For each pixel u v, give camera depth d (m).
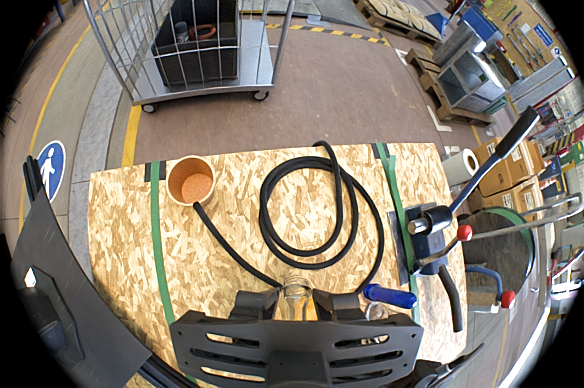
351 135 1.248
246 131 1.103
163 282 0.263
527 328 1.188
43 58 0.827
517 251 0.560
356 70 1.467
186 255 0.288
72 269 0.182
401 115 1.425
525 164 0.842
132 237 0.272
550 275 0.322
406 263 0.359
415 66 1.752
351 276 0.335
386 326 0.091
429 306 0.346
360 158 0.410
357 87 1.402
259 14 1.481
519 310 1.219
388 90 1.483
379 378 0.084
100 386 0.113
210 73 0.915
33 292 0.104
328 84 1.343
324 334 0.090
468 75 1.319
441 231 0.347
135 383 0.174
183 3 0.866
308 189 0.366
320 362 0.078
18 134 0.607
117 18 1.189
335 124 1.246
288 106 1.211
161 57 0.715
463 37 1.244
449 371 0.085
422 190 0.426
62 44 0.946
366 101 1.376
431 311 0.343
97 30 0.388
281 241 0.318
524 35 1.887
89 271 0.666
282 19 1.511
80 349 0.130
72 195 0.742
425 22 1.860
